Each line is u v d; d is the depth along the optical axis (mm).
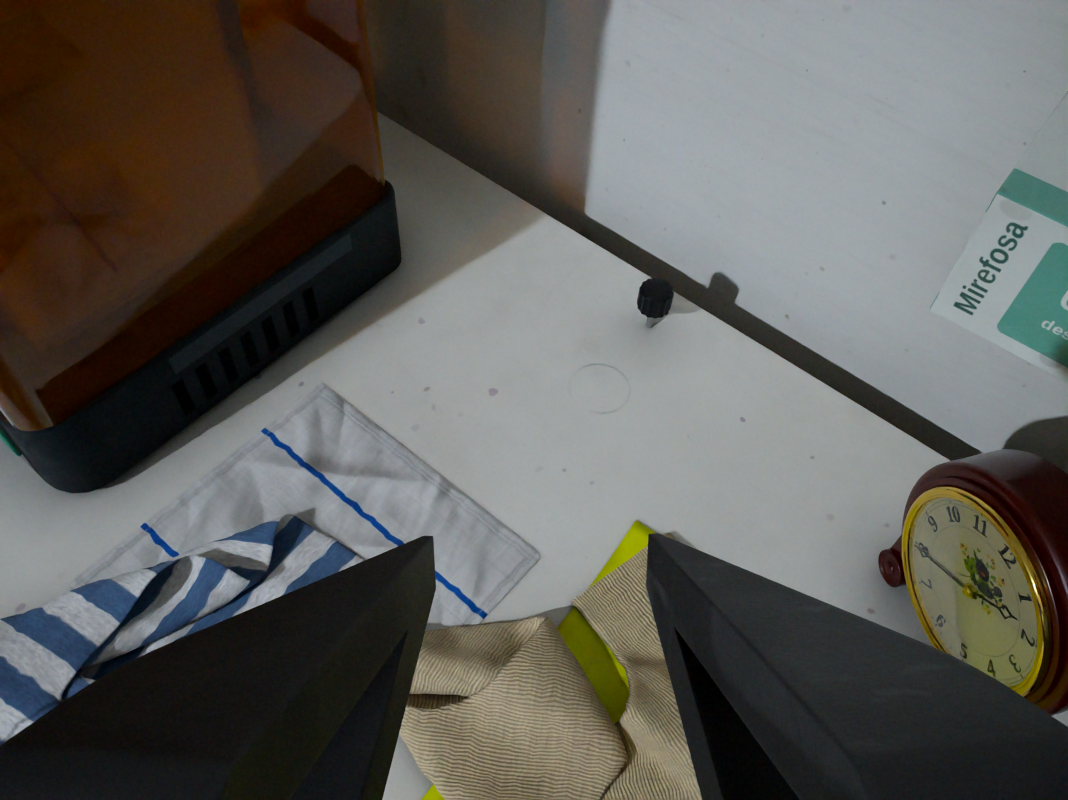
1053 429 605
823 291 665
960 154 530
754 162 634
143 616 513
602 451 613
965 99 508
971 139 520
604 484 597
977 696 79
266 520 570
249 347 606
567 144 751
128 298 564
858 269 632
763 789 107
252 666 88
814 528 584
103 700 79
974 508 454
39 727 74
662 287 650
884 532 585
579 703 490
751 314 731
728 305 742
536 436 618
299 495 582
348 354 653
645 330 679
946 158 538
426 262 711
